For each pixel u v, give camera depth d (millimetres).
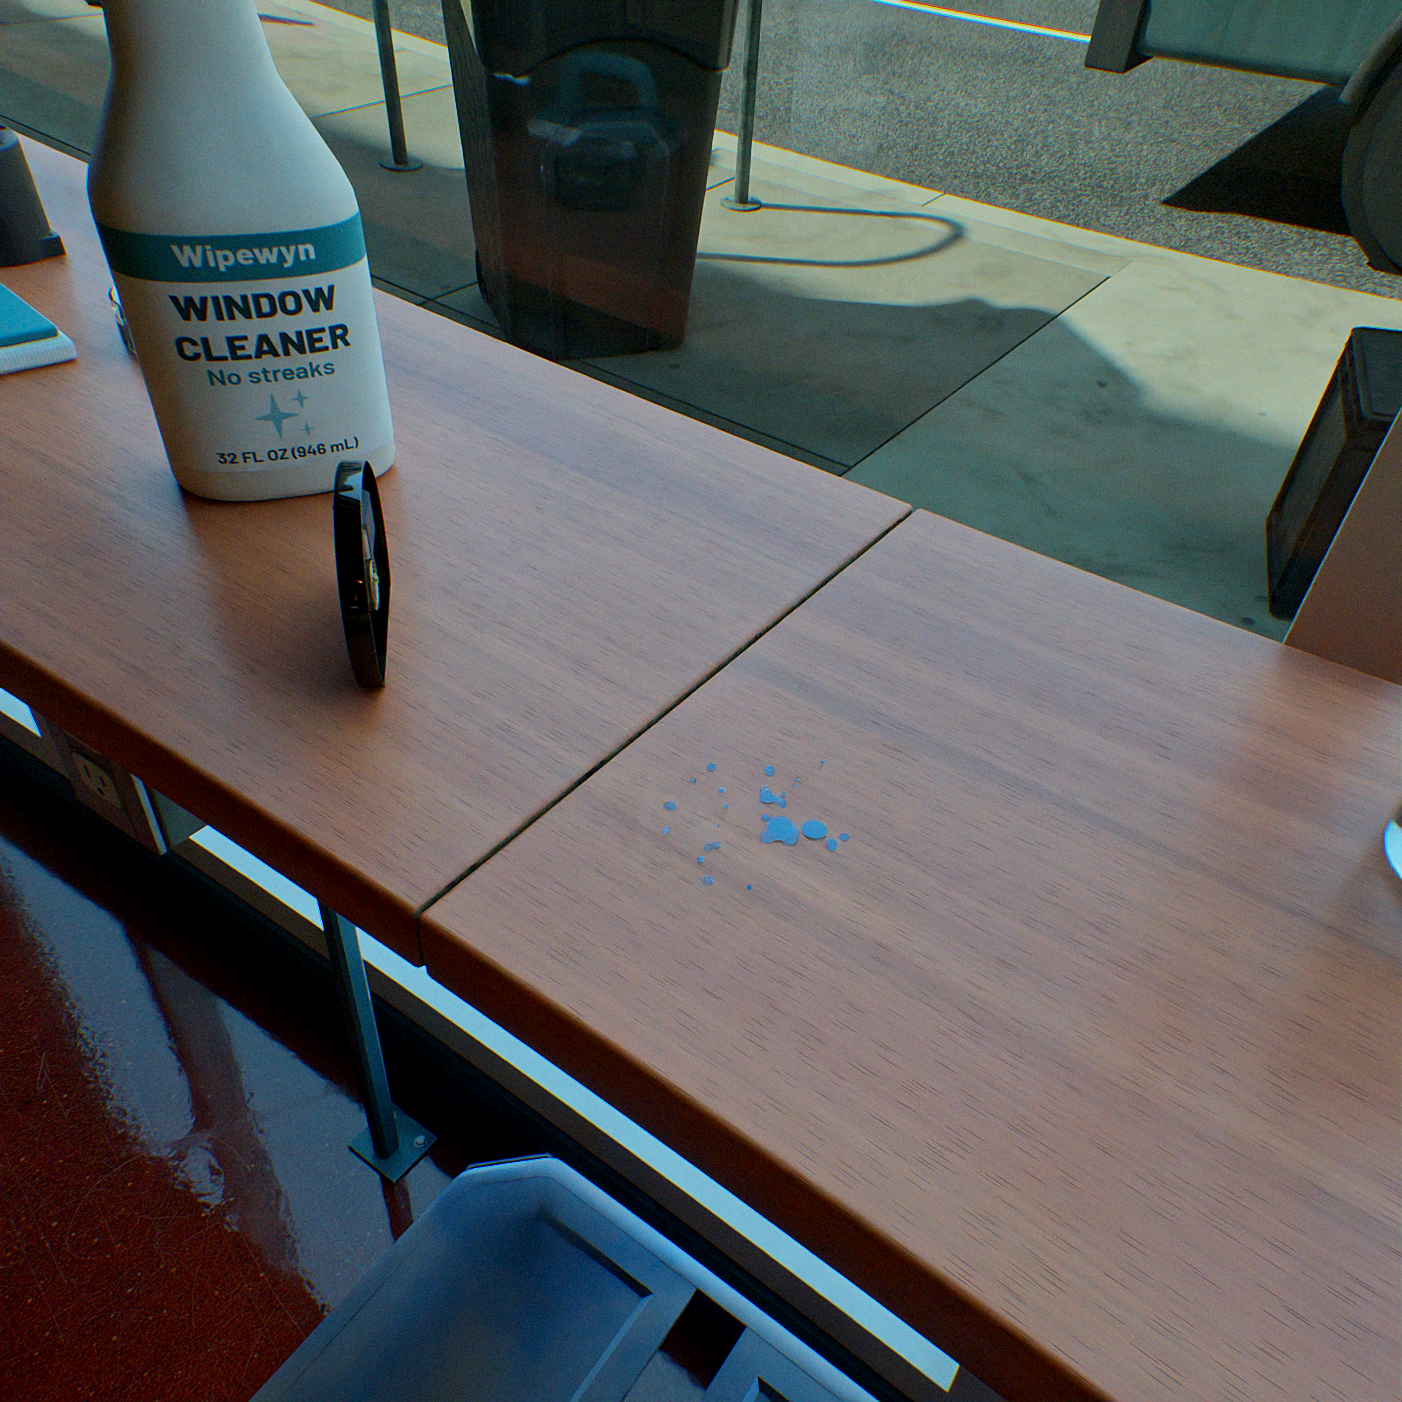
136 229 486
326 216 507
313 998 1579
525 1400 580
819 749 462
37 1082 1537
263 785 431
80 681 468
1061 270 3794
